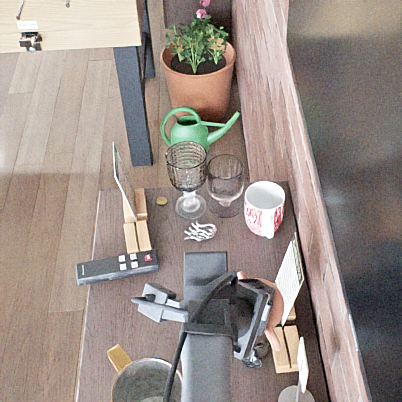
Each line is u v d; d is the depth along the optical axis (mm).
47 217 2549
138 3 2245
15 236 2483
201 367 665
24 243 2456
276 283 1213
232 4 3218
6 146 2868
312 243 1180
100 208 1403
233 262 1283
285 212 1374
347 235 564
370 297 495
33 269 2365
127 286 1251
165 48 2836
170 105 3034
